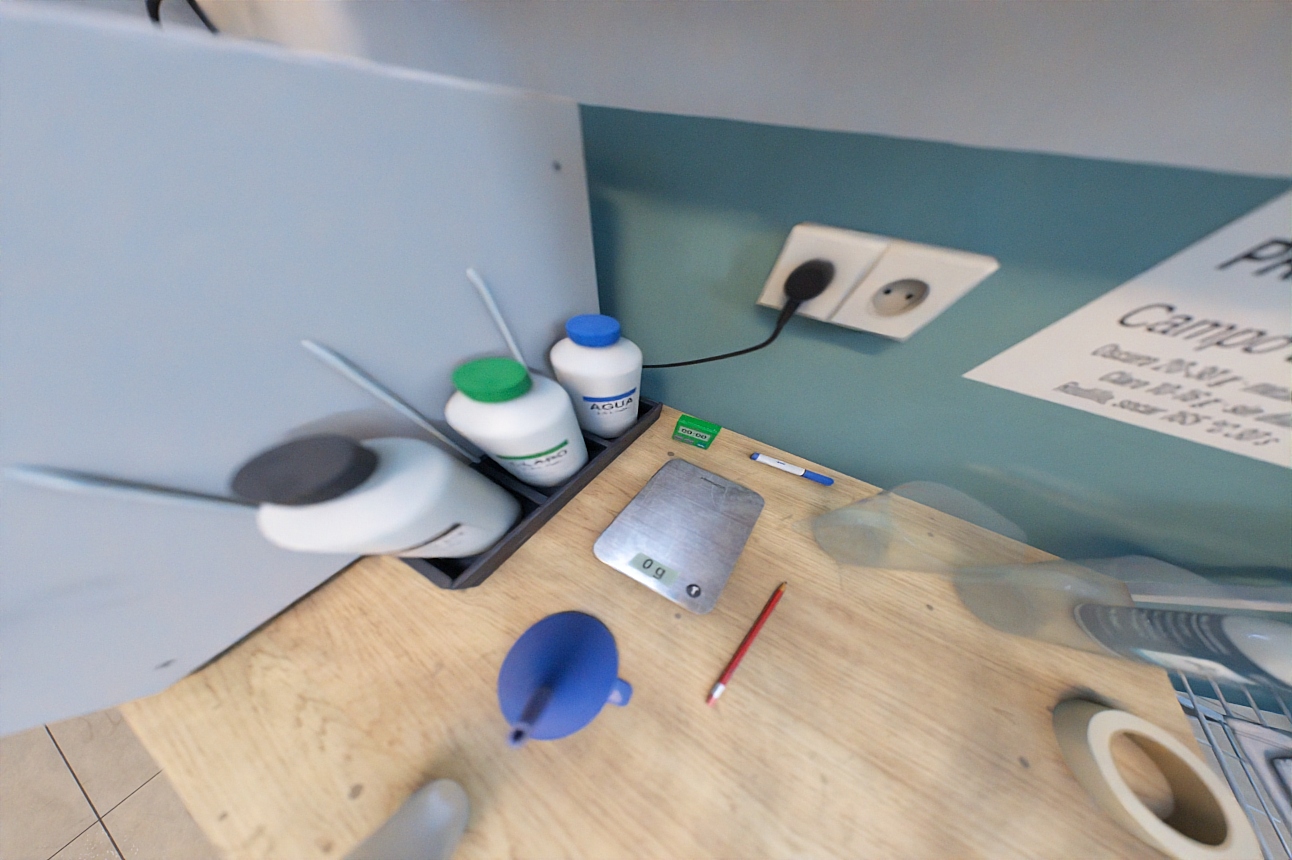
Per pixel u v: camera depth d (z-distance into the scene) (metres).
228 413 0.160
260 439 0.177
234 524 0.194
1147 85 0.143
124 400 0.131
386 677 0.250
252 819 0.197
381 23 0.273
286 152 0.125
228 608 0.225
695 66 0.205
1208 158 0.151
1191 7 0.126
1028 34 0.146
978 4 0.146
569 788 0.217
